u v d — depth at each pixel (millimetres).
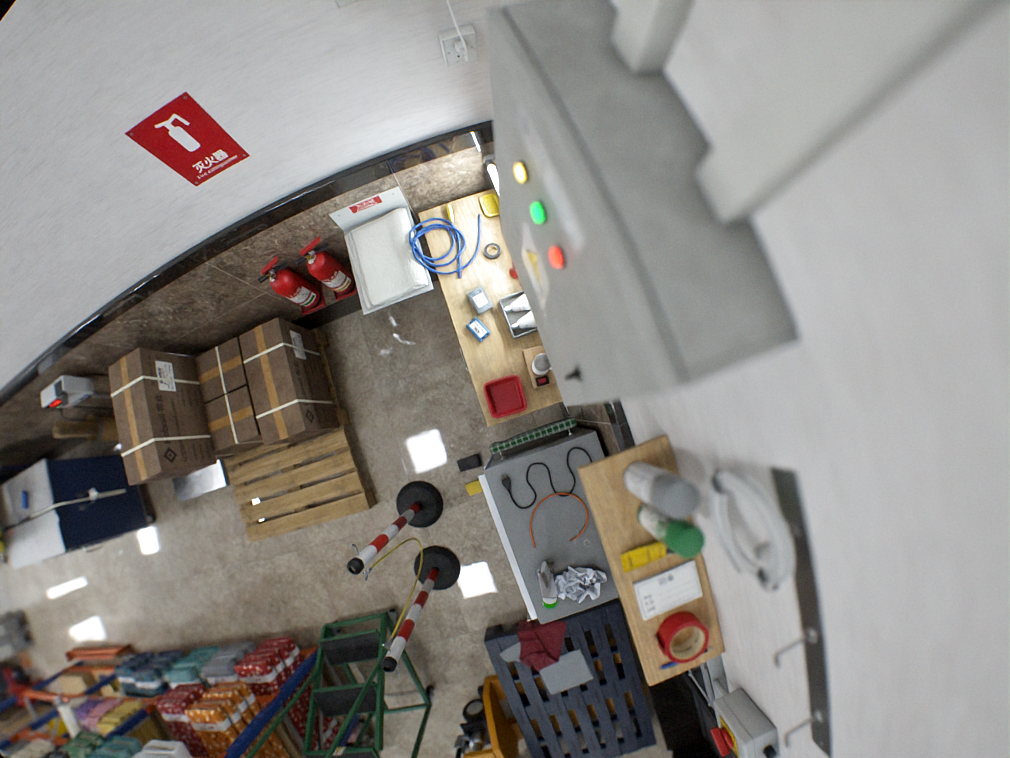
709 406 505
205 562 1952
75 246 689
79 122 428
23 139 367
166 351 1495
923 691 182
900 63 100
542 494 1161
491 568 1964
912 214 151
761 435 396
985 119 88
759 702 530
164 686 1448
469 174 1236
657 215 296
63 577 1914
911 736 187
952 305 144
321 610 1938
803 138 175
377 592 1950
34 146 396
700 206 297
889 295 188
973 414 144
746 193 247
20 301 696
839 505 286
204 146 678
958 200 120
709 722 1708
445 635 1931
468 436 2019
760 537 448
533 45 311
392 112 857
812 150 183
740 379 409
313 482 1998
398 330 2063
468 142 1053
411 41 660
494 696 1778
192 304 1261
